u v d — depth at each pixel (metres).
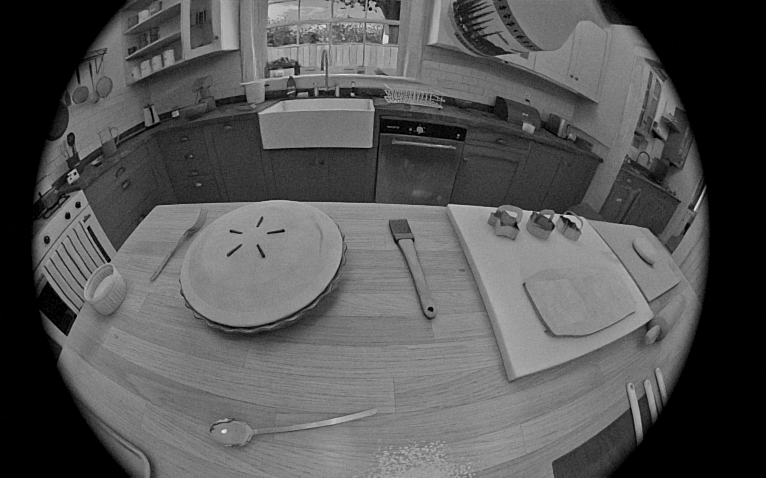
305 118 1.345
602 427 0.144
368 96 1.782
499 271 0.345
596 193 1.598
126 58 0.937
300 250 0.292
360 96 1.763
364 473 0.155
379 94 1.795
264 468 0.146
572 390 0.201
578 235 0.409
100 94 0.763
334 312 0.303
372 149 1.561
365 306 0.313
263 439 0.171
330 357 0.255
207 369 0.218
